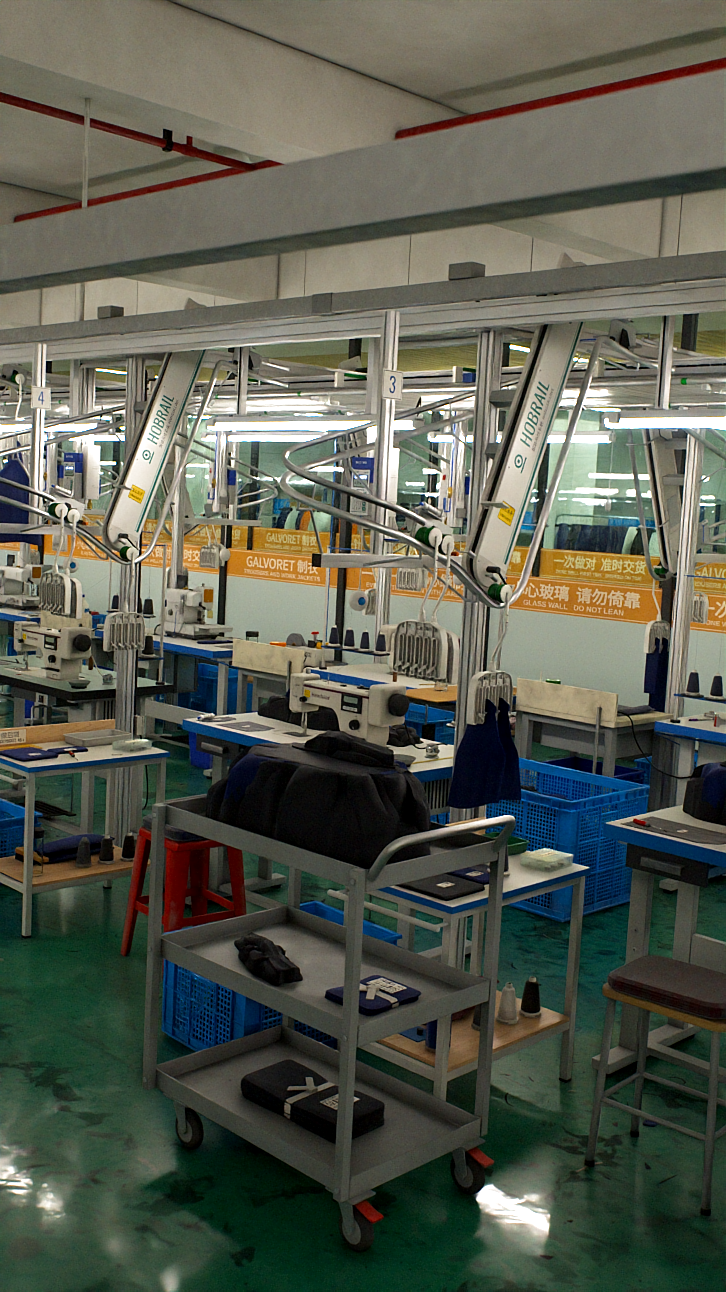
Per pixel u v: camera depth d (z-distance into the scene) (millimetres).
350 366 7564
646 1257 2946
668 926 5361
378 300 4483
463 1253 2925
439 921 5271
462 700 4464
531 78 6573
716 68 5542
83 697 5822
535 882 3598
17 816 5650
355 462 4997
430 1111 3301
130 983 4432
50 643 6129
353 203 1099
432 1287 2791
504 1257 2917
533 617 9546
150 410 5613
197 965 3226
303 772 3061
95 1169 3204
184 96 5897
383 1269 2847
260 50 6168
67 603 5250
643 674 8908
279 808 3051
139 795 6189
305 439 7922
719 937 5253
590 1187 3241
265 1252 2888
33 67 5388
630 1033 3966
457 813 4499
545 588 9459
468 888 3466
